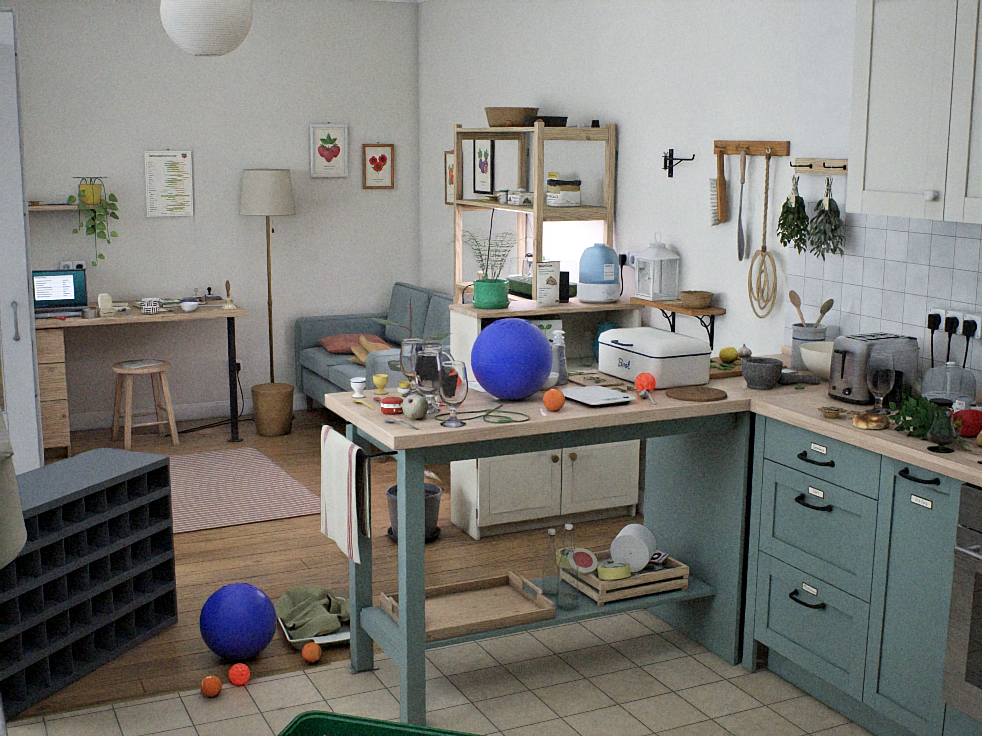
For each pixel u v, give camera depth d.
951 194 3.261
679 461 4.062
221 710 3.537
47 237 6.689
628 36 5.271
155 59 6.776
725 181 4.677
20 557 3.566
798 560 3.560
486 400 3.624
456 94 6.981
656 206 5.178
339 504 3.441
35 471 3.871
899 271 3.896
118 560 3.950
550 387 3.774
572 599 3.829
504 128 5.514
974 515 2.900
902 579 3.181
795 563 3.573
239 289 7.223
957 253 3.667
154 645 3.990
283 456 6.406
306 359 7.125
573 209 5.373
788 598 3.627
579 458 5.213
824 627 3.485
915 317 3.848
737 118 4.619
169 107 6.857
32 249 6.665
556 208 5.345
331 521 3.537
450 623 3.616
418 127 7.541
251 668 3.825
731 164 4.676
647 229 5.256
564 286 5.283
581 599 3.829
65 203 6.598
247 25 5.202
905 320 3.889
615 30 5.364
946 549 3.020
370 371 6.144
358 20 7.251
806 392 3.770
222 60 6.940
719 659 3.917
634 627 4.176
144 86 6.775
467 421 3.351
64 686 3.664
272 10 7.015
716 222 4.722
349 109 7.325
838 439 3.329
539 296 5.082
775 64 4.388
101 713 3.505
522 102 6.236
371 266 7.566
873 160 3.532
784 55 4.338
